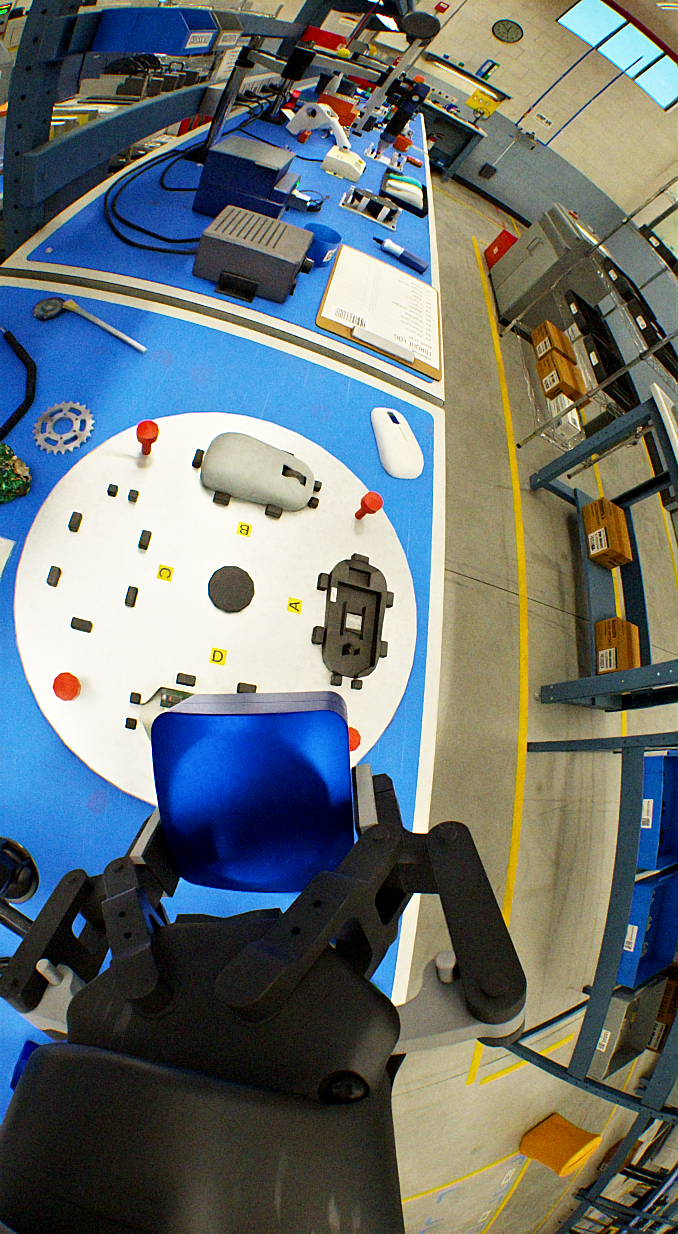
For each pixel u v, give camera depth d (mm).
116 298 437
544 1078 1242
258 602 394
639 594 1912
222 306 507
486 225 3439
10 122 178
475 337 2373
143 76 701
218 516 397
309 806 131
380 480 537
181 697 331
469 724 1571
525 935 1435
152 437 349
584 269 2015
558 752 1749
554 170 3268
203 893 327
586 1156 753
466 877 89
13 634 312
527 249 2293
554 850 1610
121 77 668
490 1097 1108
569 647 1947
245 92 590
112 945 76
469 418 2064
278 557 414
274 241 471
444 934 1294
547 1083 1237
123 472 364
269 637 390
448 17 1432
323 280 611
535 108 2471
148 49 161
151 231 487
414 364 634
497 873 1457
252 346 508
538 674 1803
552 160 3134
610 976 937
